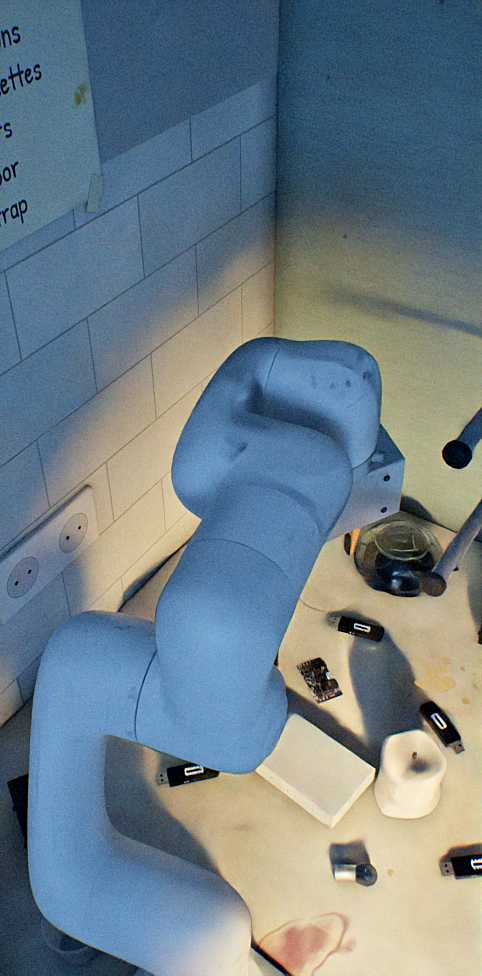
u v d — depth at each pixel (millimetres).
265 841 1016
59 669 617
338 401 664
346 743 1108
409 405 1302
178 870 695
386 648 1215
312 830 1025
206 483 622
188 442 635
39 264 904
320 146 1157
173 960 663
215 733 569
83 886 686
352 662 1199
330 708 1146
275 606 545
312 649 1216
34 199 864
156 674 597
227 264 1198
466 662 1195
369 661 1199
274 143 1190
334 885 978
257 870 992
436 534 1375
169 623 537
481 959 919
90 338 1012
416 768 1002
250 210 1198
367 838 1017
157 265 1069
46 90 829
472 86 1009
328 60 1088
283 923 949
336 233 1215
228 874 989
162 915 669
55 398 998
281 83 1140
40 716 631
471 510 1343
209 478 621
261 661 538
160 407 1184
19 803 1009
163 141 998
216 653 527
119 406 1106
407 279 1191
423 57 1023
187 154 1042
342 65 1082
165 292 1102
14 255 871
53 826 667
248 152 1146
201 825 1032
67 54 835
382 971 912
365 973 911
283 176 1213
